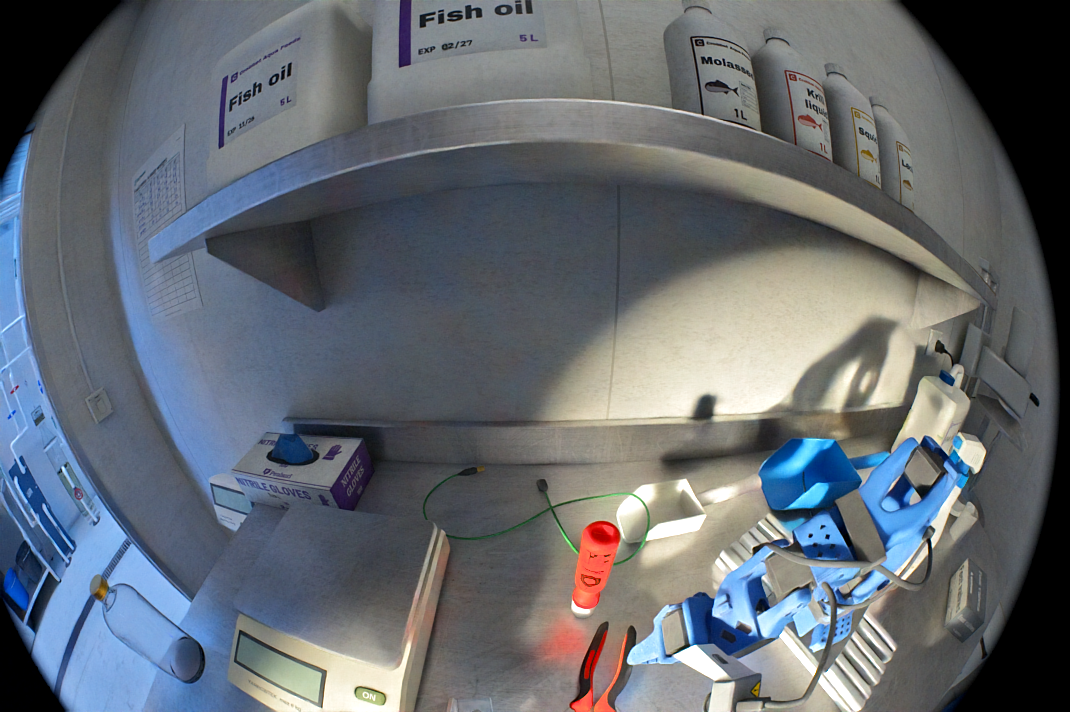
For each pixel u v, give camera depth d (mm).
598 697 222
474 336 474
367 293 451
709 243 377
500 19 143
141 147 262
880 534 96
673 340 452
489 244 410
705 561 348
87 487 1107
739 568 171
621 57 263
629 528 416
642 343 459
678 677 222
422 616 277
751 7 148
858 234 259
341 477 442
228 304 467
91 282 356
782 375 458
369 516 369
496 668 262
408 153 161
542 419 534
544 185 367
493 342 477
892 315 357
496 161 211
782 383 465
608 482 503
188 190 348
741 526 382
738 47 131
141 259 407
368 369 513
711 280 402
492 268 425
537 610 325
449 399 529
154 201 342
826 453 417
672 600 310
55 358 243
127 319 492
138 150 263
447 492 506
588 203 373
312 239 408
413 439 547
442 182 295
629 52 256
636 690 221
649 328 447
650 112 137
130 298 460
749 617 137
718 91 166
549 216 386
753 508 405
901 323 357
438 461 566
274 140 190
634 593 329
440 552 355
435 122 151
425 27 146
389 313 465
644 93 287
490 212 389
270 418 589
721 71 152
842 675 117
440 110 147
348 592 272
